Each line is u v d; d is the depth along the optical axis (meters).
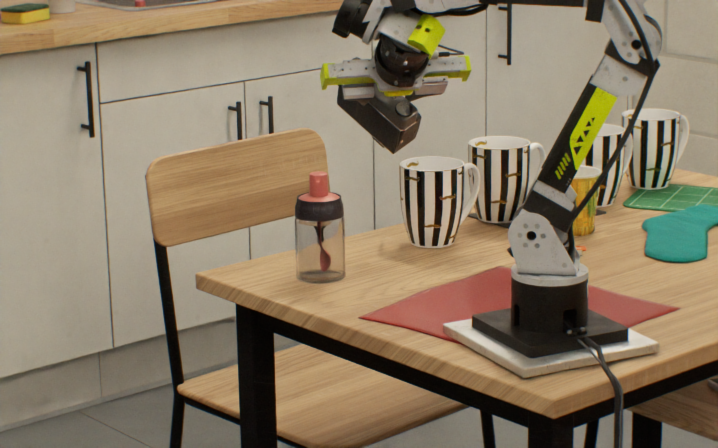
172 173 2.817
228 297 2.417
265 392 2.497
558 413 1.966
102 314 3.925
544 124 4.767
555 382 2.009
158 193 2.800
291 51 4.136
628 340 2.104
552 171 2.048
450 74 2.165
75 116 3.777
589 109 2.019
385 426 2.664
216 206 2.883
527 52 4.668
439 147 4.520
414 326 2.211
